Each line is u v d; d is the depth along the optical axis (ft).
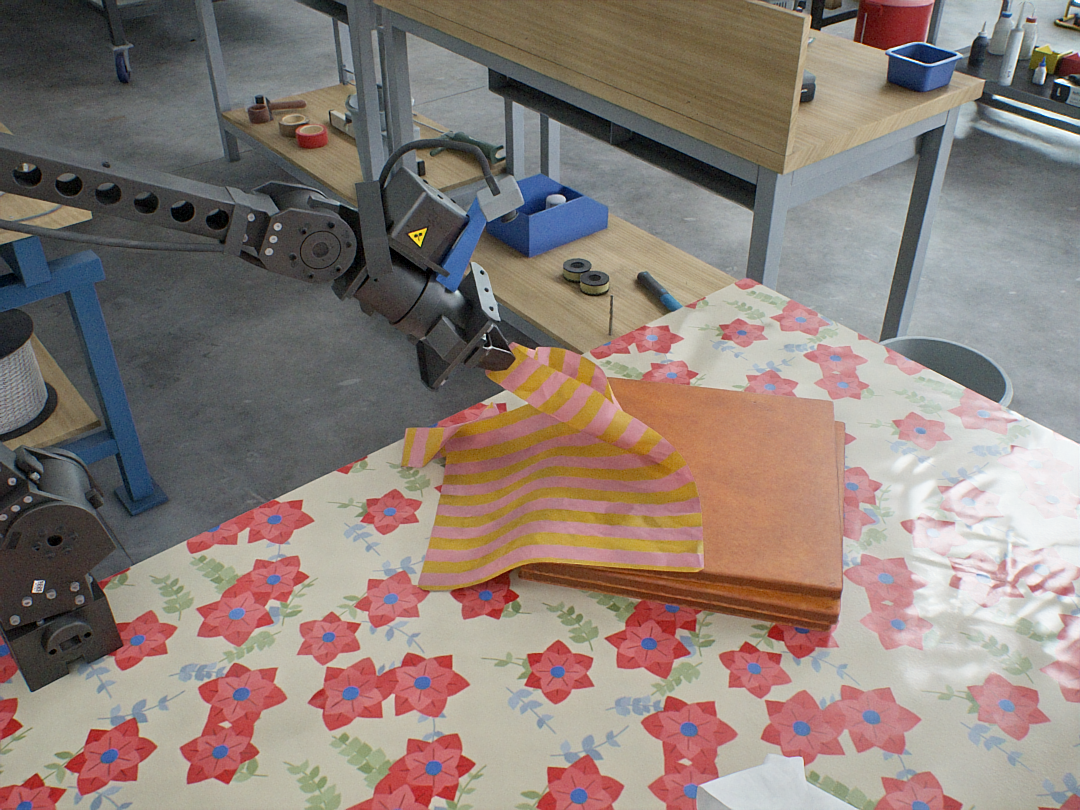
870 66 7.361
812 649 3.174
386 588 3.382
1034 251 11.355
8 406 7.549
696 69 6.395
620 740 2.915
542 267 9.758
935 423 4.077
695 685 3.067
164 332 10.095
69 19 18.324
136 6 15.420
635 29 6.680
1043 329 10.086
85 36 17.545
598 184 12.771
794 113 5.965
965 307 10.419
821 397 4.218
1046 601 3.328
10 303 6.755
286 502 3.719
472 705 3.012
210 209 2.643
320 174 11.453
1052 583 3.390
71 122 14.452
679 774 2.828
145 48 17.026
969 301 10.512
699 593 3.240
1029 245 11.467
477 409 4.161
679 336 4.587
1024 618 3.271
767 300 4.832
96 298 7.110
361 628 3.247
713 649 3.175
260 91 15.407
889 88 7.005
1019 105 14.852
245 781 2.815
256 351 9.822
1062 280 10.846
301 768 2.847
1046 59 13.917
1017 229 11.774
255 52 16.845
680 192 12.581
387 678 3.091
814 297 10.586
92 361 7.304
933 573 3.428
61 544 2.872
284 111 12.969
